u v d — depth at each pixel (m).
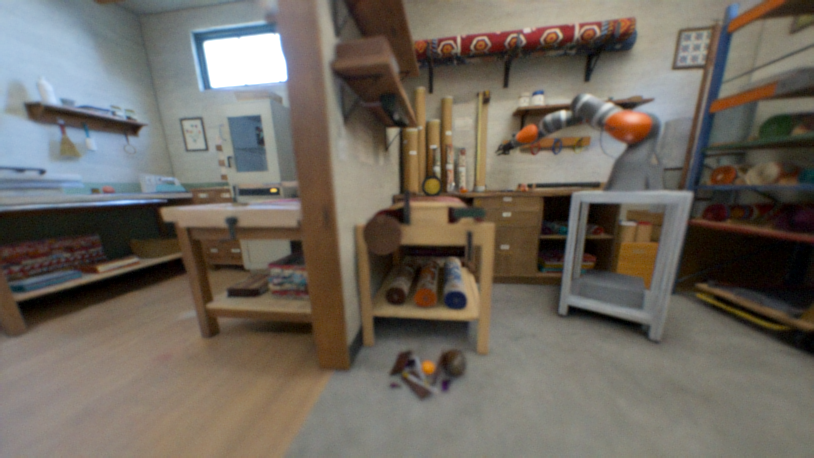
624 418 0.915
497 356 1.263
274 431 0.897
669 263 1.242
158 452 0.834
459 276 1.589
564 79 2.249
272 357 1.296
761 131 1.395
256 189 2.334
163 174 2.891
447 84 2.386
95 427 0.929
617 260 1.999
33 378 1.186
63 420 0.961
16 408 1.020
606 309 1.452
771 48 1.937
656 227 2.042
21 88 1.917
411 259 1.959
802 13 1.431
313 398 1.035
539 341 1.376
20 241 1.917
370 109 1.479
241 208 1.228
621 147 2.305
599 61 2.184
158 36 2.661
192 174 2.966
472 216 1.108
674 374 1.118
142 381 1.151
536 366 1.188
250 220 1.235
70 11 2.165
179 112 2.817
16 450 0.851
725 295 1.541
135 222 2.631
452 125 2.460
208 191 2.499
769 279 1.843
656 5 2.049
